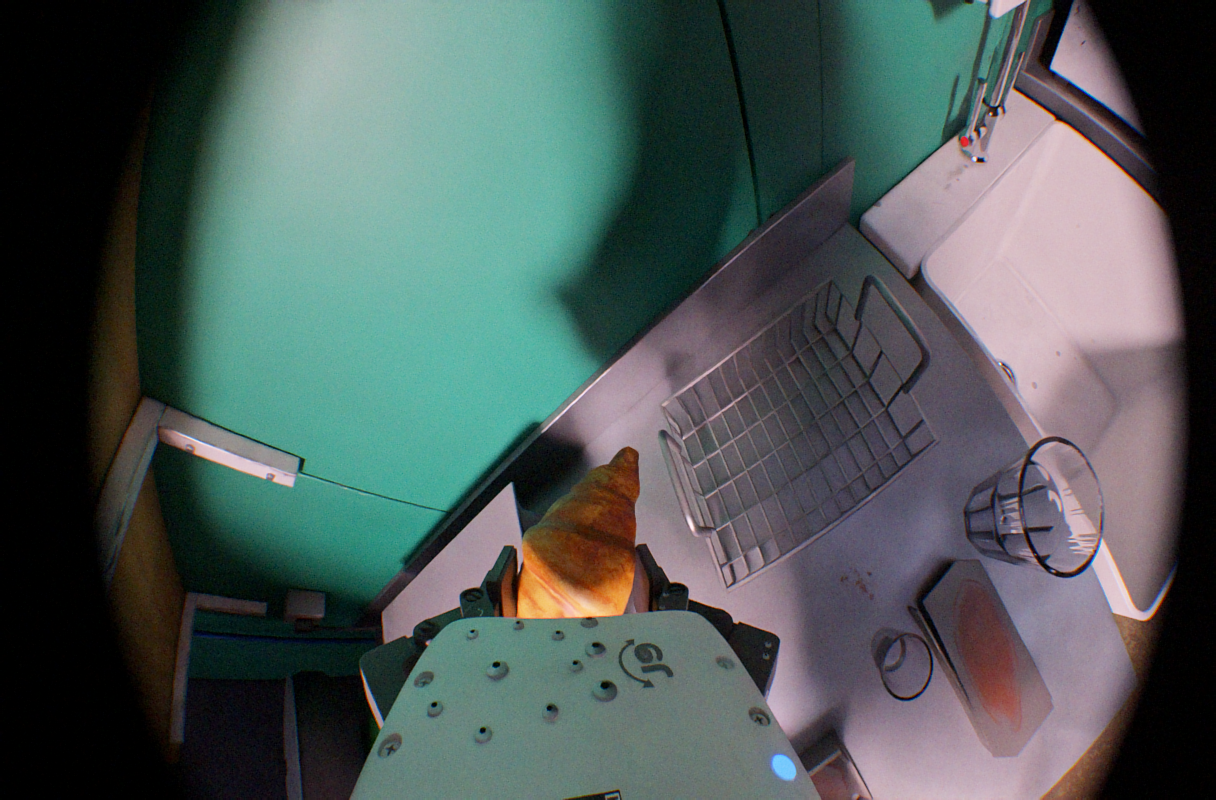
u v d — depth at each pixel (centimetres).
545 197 20.8
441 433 32.1
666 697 5.7
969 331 25.0
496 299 24.8
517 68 14.1
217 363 12.4
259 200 9.8
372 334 20.5
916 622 20.3
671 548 35.3
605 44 15.0
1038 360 34.7
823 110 23.2
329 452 24.9
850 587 24.8
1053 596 12.8
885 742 18.2
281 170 9.9
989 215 29.6
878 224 34.3
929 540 21.8
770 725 5.0
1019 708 11.0
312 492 26.7
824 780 19.4
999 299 42.0
